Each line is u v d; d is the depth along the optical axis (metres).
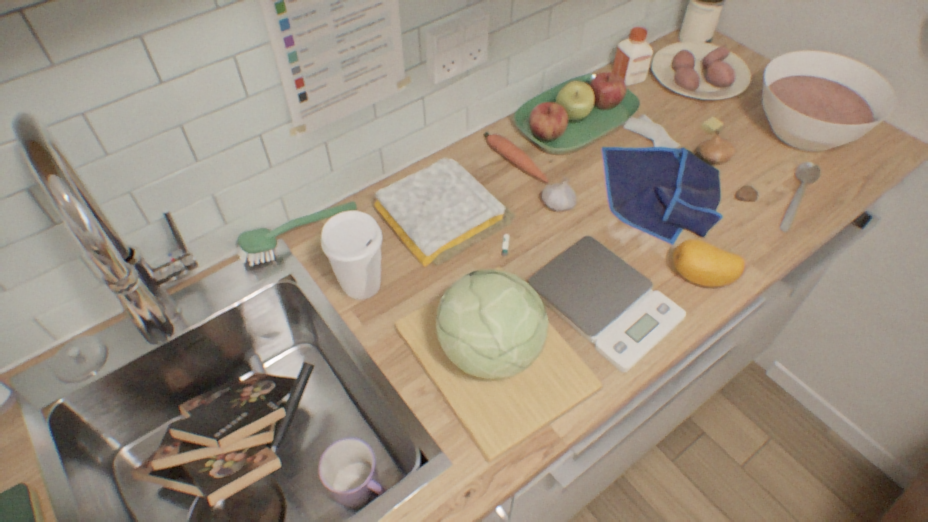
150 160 0.857
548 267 1.006
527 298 0.831
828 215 1.104
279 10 0.833
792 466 1.725
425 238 1.023
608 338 0.932
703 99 1.314
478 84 1.176
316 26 0.883
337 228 0.927
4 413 0.883
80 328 0.964
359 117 1.044
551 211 1.117
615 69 1.352
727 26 1.452
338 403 1.083
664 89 1.337
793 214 1.095
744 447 1.760
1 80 0.685
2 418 0.878
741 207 1.118
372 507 0.795
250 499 0.977
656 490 1.688
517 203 1.130
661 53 1.389
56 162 0.585
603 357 0.930
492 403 0.866
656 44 1.443
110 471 1.001
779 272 1.026
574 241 1.072
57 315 0.923
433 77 1.066
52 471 0.829
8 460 0.840
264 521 0.956
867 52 1.231
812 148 1.184
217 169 0.934
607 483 1.544
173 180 0.899
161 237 0.950
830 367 1.698
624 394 0.892
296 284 1.019
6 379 0.917
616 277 0.991
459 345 0.809
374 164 1.139
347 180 1.122
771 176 1.167
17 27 0.663
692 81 1.307
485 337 0.797
